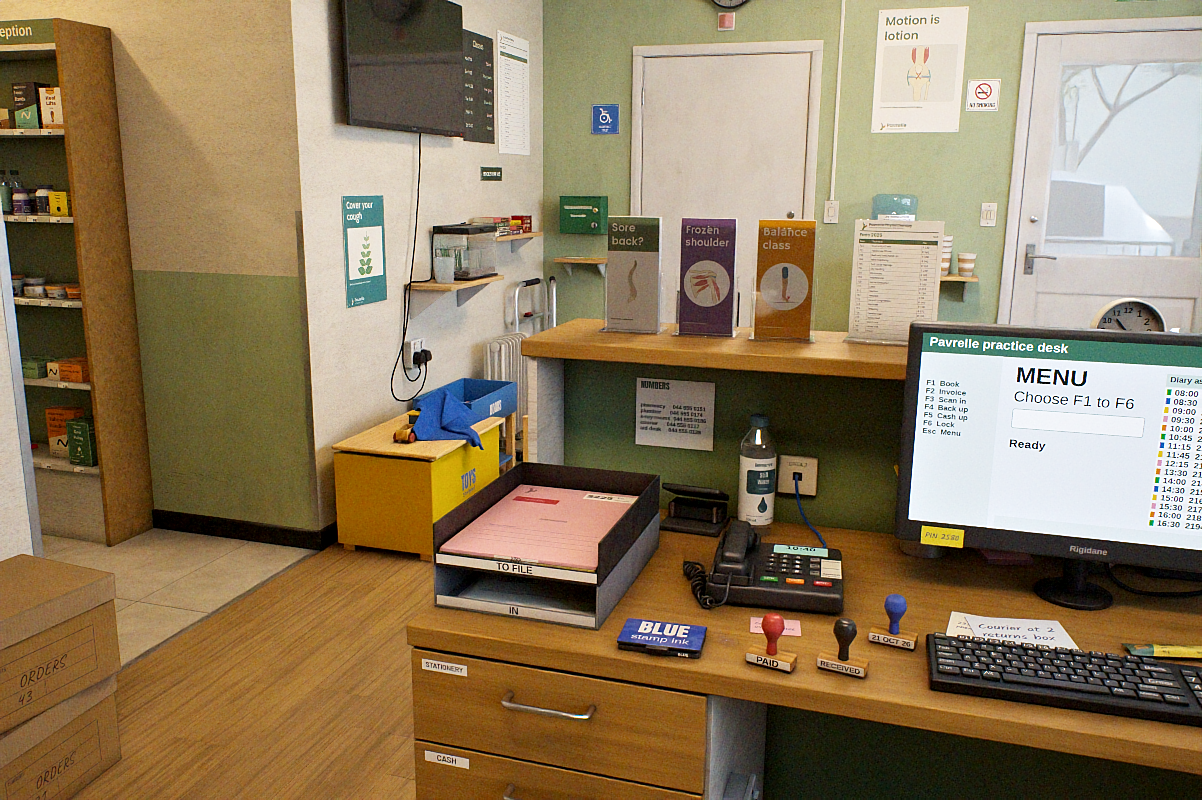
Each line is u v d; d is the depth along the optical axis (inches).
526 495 65.91
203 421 147.21
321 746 94.77
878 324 69.04
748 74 202.33
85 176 136.07
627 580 59.52
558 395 74.25
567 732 53.12
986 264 195.78
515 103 201.65
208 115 136.40
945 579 61.88
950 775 72.21
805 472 70.43
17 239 150.59
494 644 53.36
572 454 76.25
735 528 61.87
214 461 148.09
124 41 138.12
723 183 208.30
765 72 201.24
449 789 56.28
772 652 50.18
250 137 135.09
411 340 165.99
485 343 188.03
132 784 88.52
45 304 140.30
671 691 50.78
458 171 179.64
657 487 65.43
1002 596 59.40
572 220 214.32
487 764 55.13
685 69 205.96
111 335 142.59
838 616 56.41
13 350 92.95
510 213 203.96
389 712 100.95
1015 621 55.76
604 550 54.09
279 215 136.17
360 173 148.31
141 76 138.42
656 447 74.03
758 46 200.04
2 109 137.56
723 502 71.66
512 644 53.01
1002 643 51.79
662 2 204.59
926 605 58.01
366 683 106.74
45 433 156.76
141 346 147.91
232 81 134.19
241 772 90.48
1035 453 55.64
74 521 147.81
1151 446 53.74
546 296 216.74
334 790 87.94
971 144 192.25
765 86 201.79
